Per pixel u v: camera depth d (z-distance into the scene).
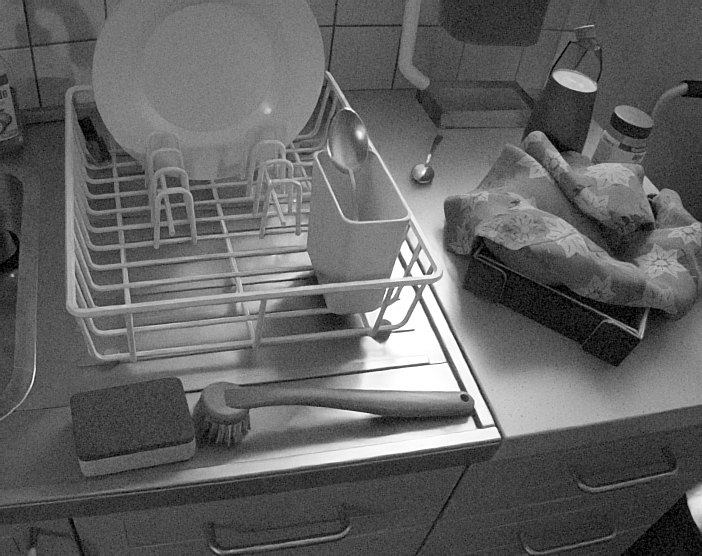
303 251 0.731
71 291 0.556
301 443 0.579
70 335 0.659
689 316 0.663
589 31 0.787
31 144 0.874
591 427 0.581
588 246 0.651
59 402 0.608
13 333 0.886
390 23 0.870
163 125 0.749
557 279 0.620
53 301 0.688
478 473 0.656
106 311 0.543
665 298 0.596
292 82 0.724
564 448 0.603
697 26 0.902
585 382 0.608
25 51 0.840
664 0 0.867
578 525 0.820
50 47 0.841
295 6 0.663
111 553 0.674
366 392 0.579
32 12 0.801
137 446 0.541
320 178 0.603
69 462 0.569
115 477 0.553
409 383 0.617
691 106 1.022
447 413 0.584
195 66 0.711
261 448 0.576
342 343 0.649
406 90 0.951
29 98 0.892
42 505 0.546
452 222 0.726
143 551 0.680
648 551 1.159
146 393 0.573
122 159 0.846
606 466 0.698
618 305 0.666
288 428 0.588
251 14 0.677
